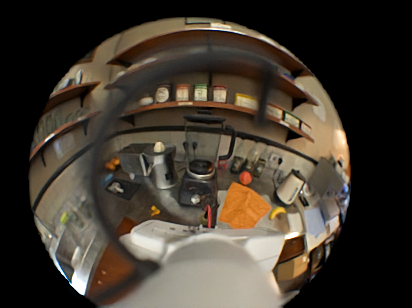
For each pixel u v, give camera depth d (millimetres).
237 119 564
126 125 763
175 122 682
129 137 842
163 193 557
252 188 583
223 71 349
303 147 455
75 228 258
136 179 654
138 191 562
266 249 58
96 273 153
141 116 690
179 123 681
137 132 788
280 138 523
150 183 623
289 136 459
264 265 52
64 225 218
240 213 431
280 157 566
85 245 214
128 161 624
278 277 376
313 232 201
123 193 532
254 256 59
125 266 403
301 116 321
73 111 254
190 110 604
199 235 83
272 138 552
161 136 777
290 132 437
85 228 278
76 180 458
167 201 512
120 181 587
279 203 448
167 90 417
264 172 715
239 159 619
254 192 549
